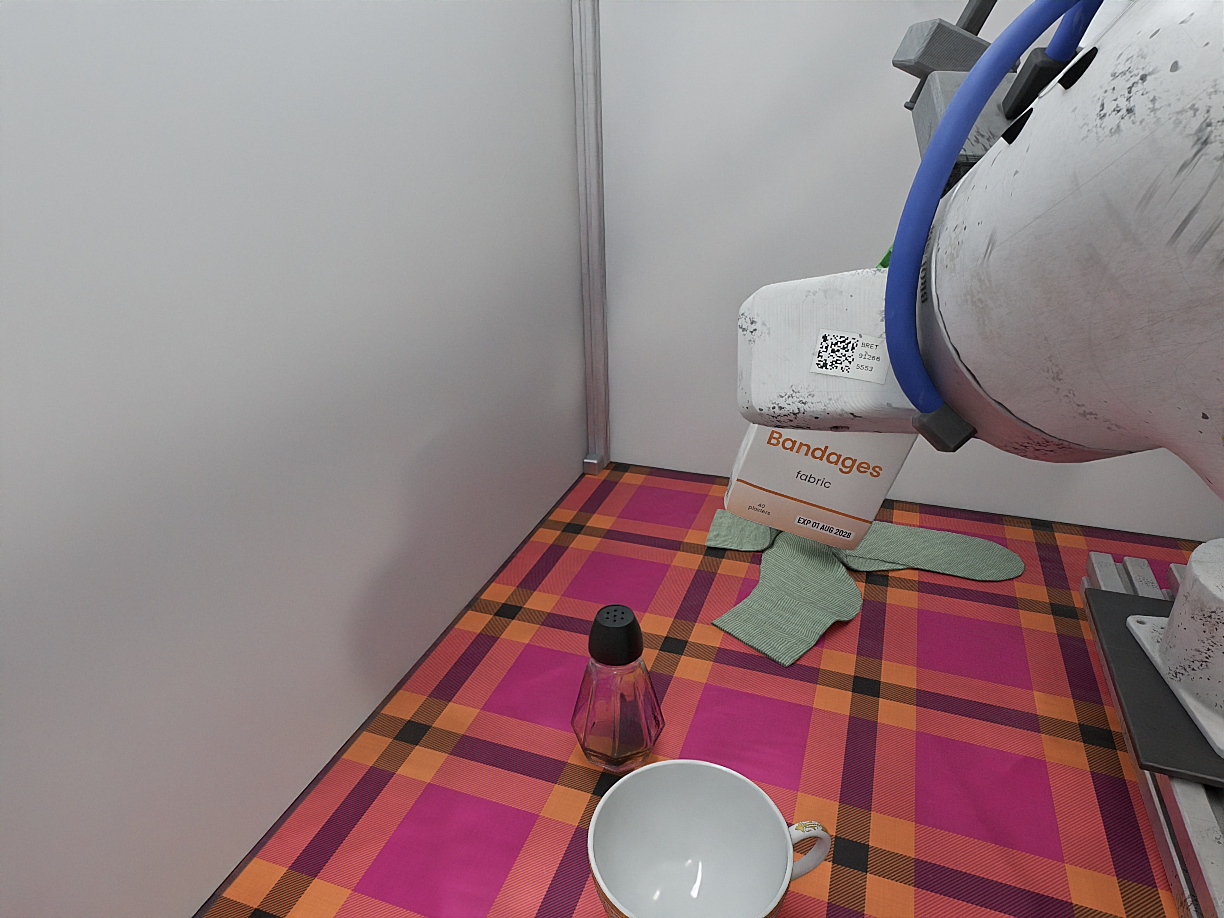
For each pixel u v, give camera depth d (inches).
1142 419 5.65
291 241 16.72
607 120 29.91
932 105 9.06
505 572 27.99
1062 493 29.90
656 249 31.30
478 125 23.15
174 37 13.65
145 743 14.91
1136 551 28.46
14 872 12.93
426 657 23.90
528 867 17.44
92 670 13.68
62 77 12.01
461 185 22.68
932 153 6.86
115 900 14.80
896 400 8.82
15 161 11.54
